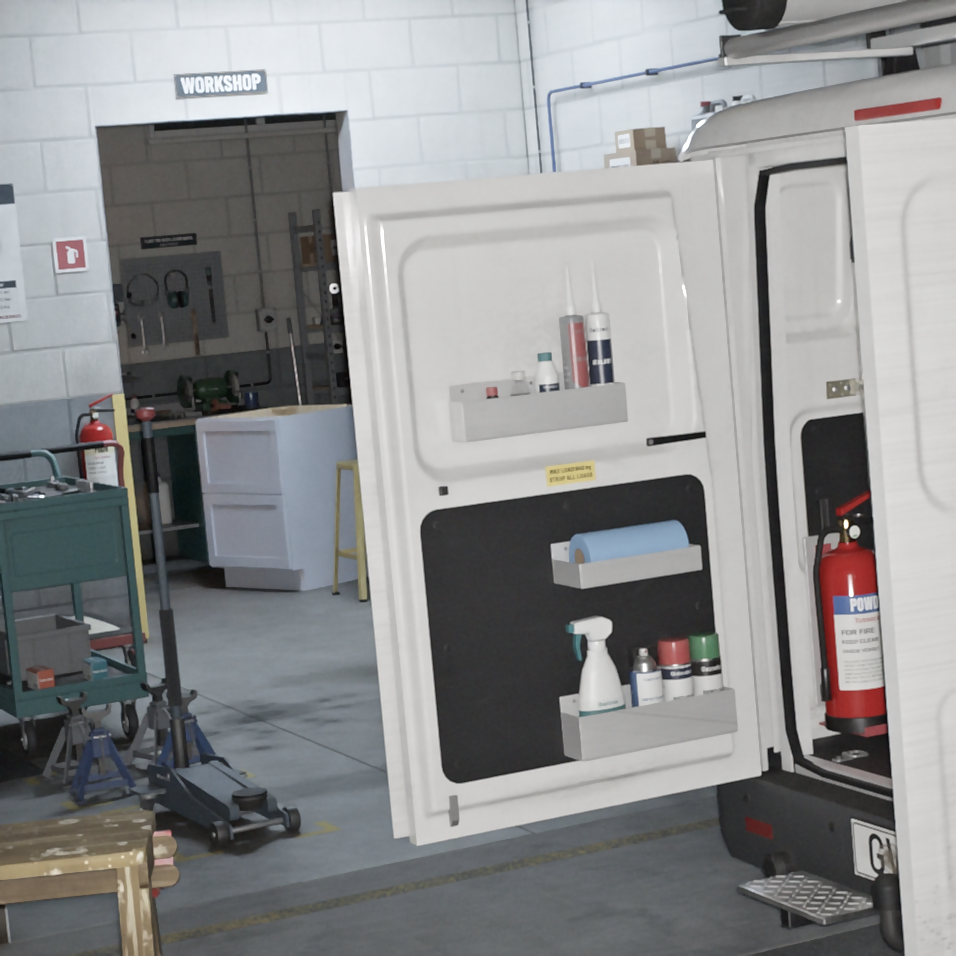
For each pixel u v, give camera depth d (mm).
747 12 4695
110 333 10634
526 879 6284
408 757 4682
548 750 4770
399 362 4593
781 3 4690
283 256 14093
